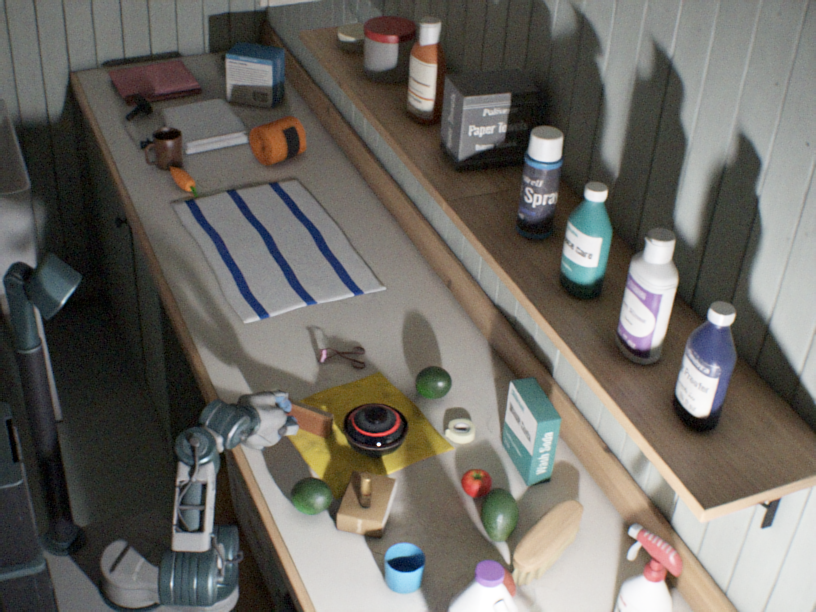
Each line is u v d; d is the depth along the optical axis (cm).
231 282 281.1
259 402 217.5
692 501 156.7
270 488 227.2
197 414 331.3
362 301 278.1
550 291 193.7
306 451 235.8
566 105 217.6
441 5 259.5
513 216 212.2
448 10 256.7
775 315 172.5
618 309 190.5
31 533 202.7
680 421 168.9
